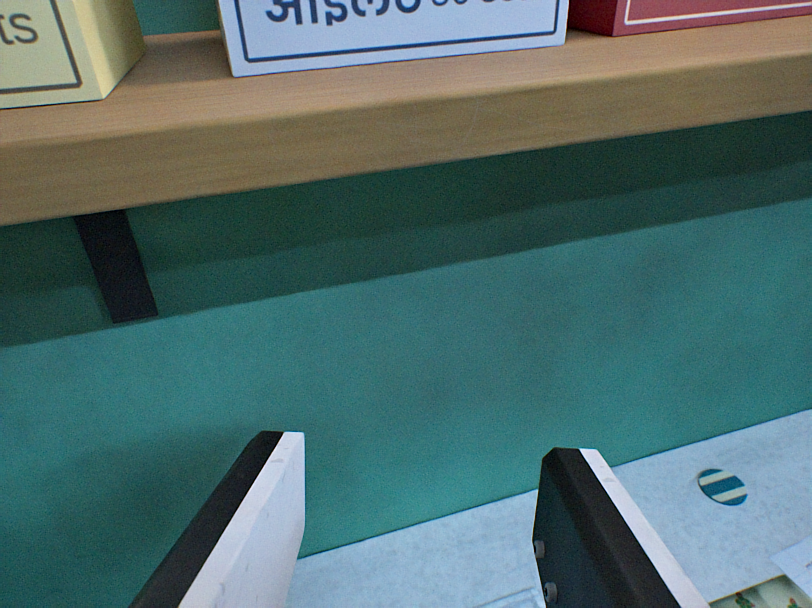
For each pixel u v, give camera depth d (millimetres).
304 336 385
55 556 420
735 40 203
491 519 527
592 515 75
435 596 468
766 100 187
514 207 382
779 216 462
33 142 132
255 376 390
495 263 401
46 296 320
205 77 183
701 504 533
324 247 356
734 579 471
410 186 352
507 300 422
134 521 425
